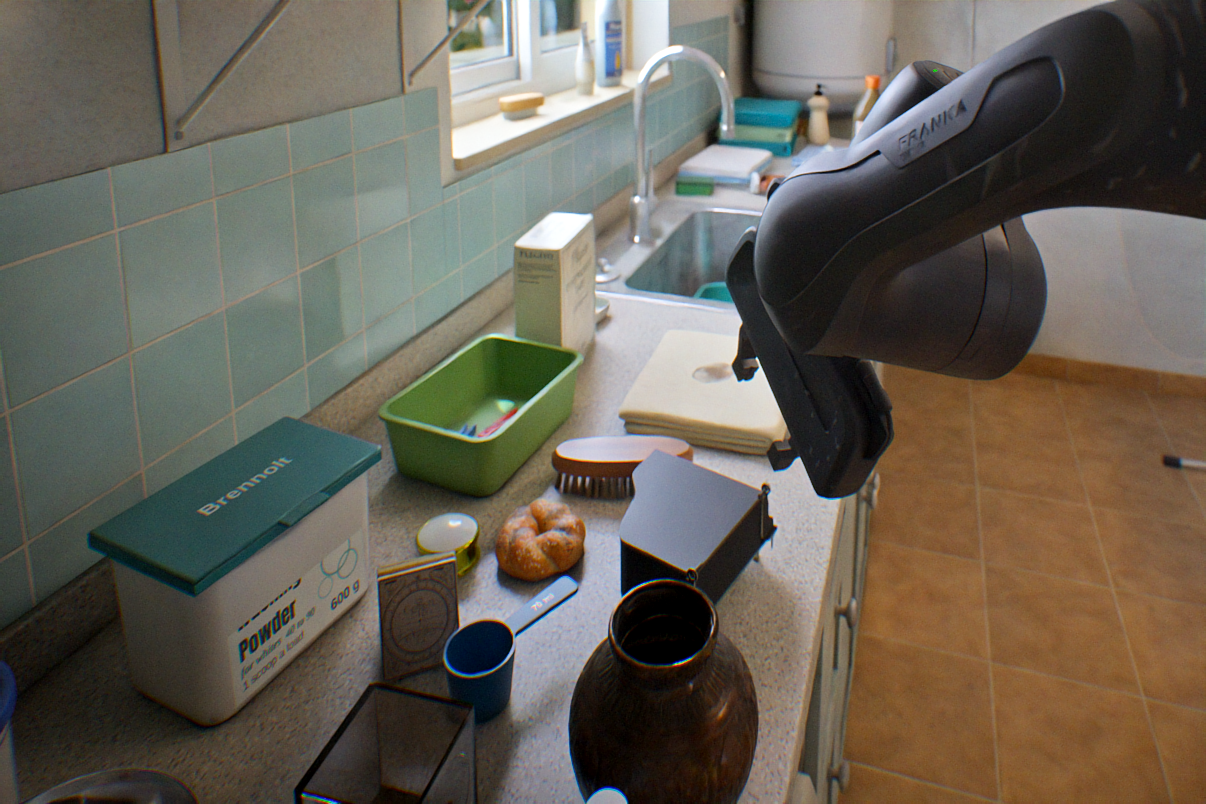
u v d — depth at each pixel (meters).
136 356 0.720
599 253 1.597
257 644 0.627
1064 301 3.119
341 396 0.970
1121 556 2.214
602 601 0.736
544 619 0.715
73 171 0.664
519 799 0.561
